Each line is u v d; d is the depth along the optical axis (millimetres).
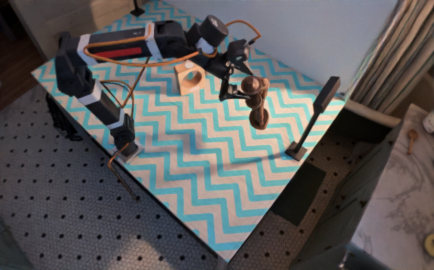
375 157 1217
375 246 733
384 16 750
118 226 1581
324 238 1166
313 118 732
